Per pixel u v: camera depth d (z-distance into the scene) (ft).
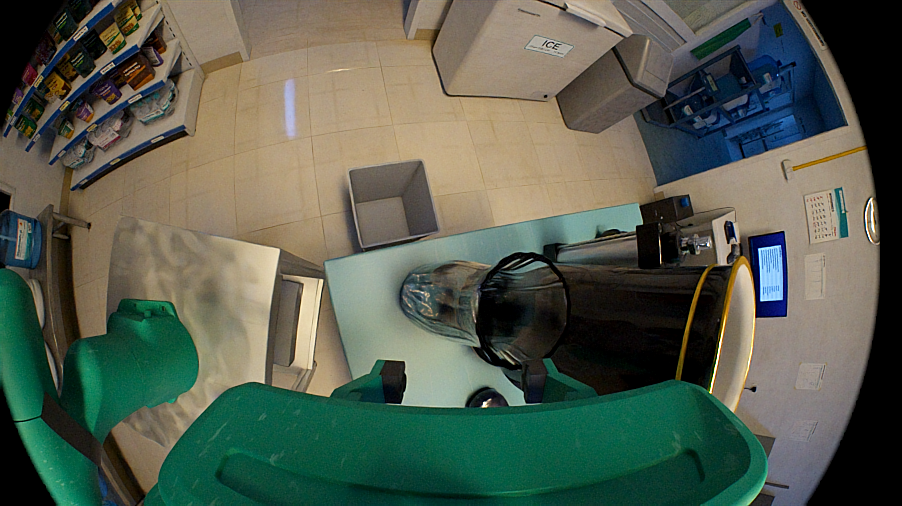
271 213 3.643
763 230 2.982
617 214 1.480
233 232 3.459
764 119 6.536
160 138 2.784
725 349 0.404
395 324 1.082
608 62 3.624
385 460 0.212
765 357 2.827
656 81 3.241
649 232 0.713
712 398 0.184
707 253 4.376
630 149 5.929
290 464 0.192
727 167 3.649
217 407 0.246
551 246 1.229
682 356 0.306
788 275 2.325
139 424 0.864
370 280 1.072
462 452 0.221
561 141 5.174
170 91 2.541
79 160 1.811
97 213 2.537
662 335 0.360
